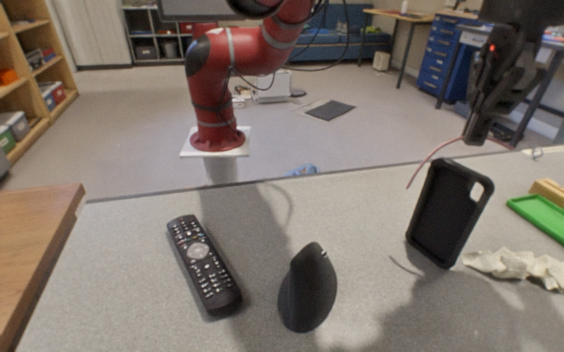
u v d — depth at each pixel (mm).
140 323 362
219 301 365
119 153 2249
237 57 847
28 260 463
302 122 2793
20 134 2225
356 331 358
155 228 498
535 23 263
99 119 2767
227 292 376
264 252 459
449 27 3059
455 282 419
